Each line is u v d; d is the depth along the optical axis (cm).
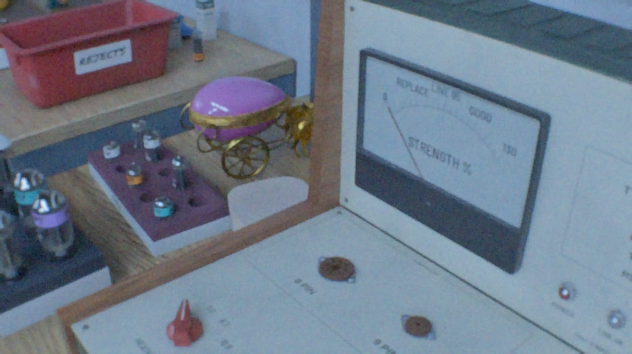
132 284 53.3
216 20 138.8
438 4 52.6
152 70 108.0
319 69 59.0
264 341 48.9
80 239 67.5
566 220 44.8
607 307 43.9
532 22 48.1
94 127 96.9
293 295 53.8
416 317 50.8
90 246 66.4
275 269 57.0
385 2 52.8
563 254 45.9
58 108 98.1
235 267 57.2
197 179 81.4
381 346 48.4
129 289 52.7
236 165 91.9
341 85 59.8
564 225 45.0
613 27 48.5
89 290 65.2
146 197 78.8
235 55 120.2
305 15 113.8
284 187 75.5
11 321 59.4
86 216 79.5
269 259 58.3
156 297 53.2
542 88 43.0
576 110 41.4
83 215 79.7
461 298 53.5
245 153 86.7
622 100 38.4
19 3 186.0
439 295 53.8
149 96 102.1
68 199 83.1
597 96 39.7
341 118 61.5
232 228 77.7
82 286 64.4
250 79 86.7
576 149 42.3
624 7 67.5
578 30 46.7
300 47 118.0
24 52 89.7
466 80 48.2
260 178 88.6
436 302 53.0
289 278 55.9
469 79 47.9
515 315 51.4
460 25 47.0
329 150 62.2
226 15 134.8
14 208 73.6
